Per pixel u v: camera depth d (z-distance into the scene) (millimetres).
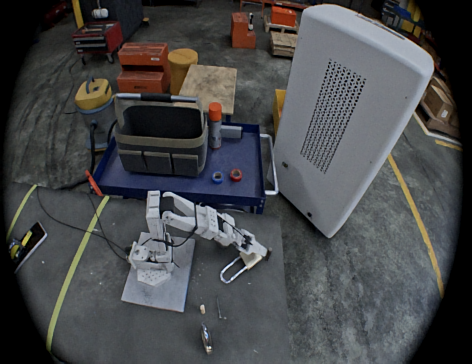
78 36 2691
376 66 829
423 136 2483
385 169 2044
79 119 2198
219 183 963
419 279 1375
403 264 1448
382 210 1737
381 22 5389
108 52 2867
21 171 1718
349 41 875
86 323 489
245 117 2378
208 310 541
